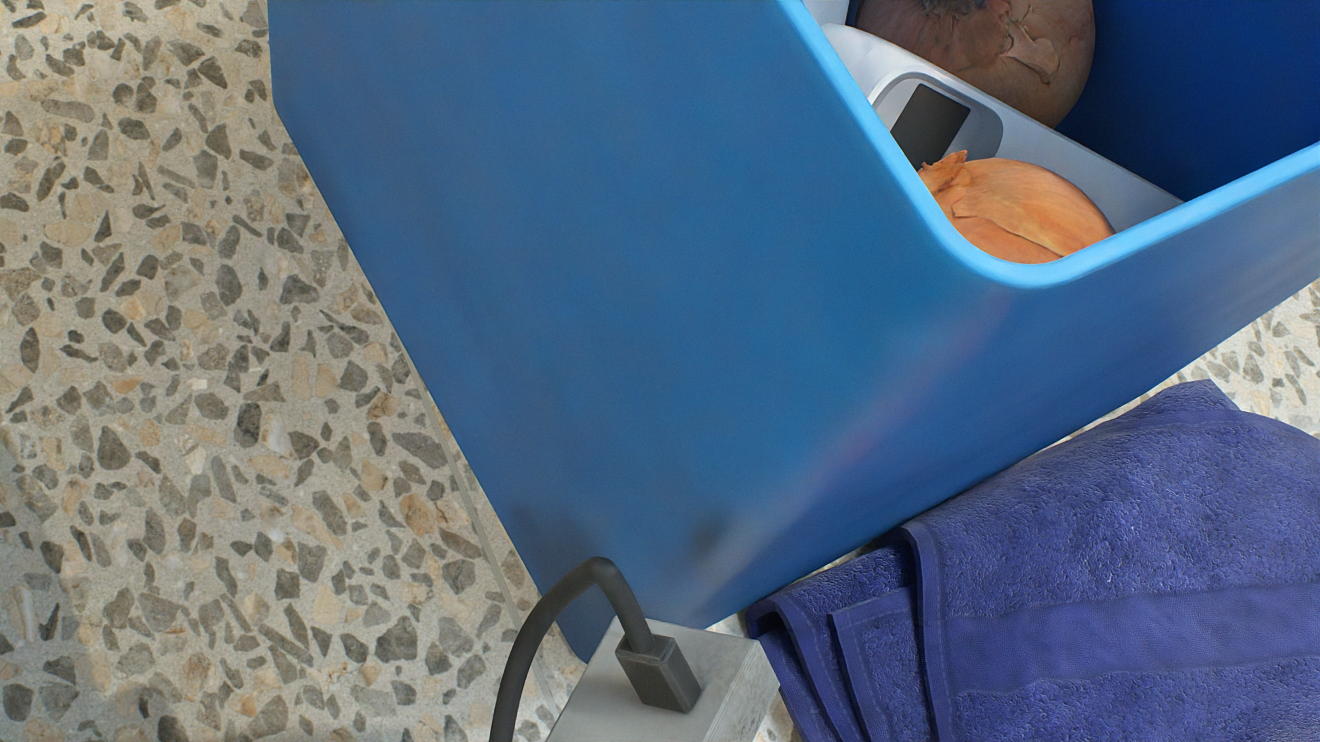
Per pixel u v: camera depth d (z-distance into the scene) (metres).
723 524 0.427
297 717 0.602
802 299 0.325
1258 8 0.566
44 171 0.643
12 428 0.615
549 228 0.432
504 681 0.411
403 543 0.624
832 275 0.310
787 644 0.619
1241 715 0.620
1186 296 0.376
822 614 0.614
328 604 0.614
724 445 0.395
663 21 0.322
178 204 0.647
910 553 0.625
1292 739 0.607
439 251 0.534
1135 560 0.630
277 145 0.659
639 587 0.509
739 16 0.295
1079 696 0.616
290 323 0.641
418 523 0.627
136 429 0.621
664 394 0.414
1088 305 0.311
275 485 0.623
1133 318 0.365
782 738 0.625
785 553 0.488
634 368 0.424
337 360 0.639
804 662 0.613
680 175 0.347
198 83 0.661
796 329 0.334
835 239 0.303
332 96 0.569
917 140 0.580
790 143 0.301
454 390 0.599
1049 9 0.601
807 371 0.338
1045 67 0.600
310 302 0.644
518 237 0.457
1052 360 0.364
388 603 0.618
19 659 0.594
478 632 0.620
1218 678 0.625
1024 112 0.608
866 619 0.615
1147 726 0.615
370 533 0.624
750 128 0.311
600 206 0.394
